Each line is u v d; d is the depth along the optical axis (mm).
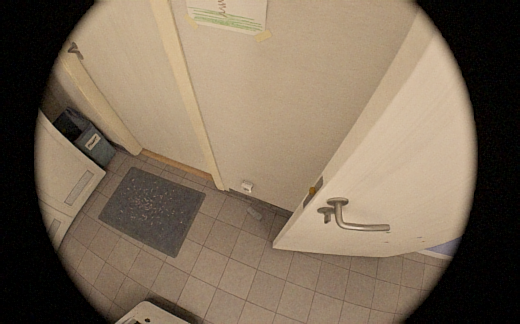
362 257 1272
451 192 341
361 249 1006
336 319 1073
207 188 1526
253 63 523
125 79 938
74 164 1238
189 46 548
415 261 1241
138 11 584
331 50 418
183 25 496
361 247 950
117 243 1279
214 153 1063
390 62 386
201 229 1361
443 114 189
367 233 677
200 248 1293
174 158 1607
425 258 1246
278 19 405
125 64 839
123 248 1265
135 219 1372
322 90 512
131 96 1053
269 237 1343
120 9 593
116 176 1558
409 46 161
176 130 1185
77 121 1488
